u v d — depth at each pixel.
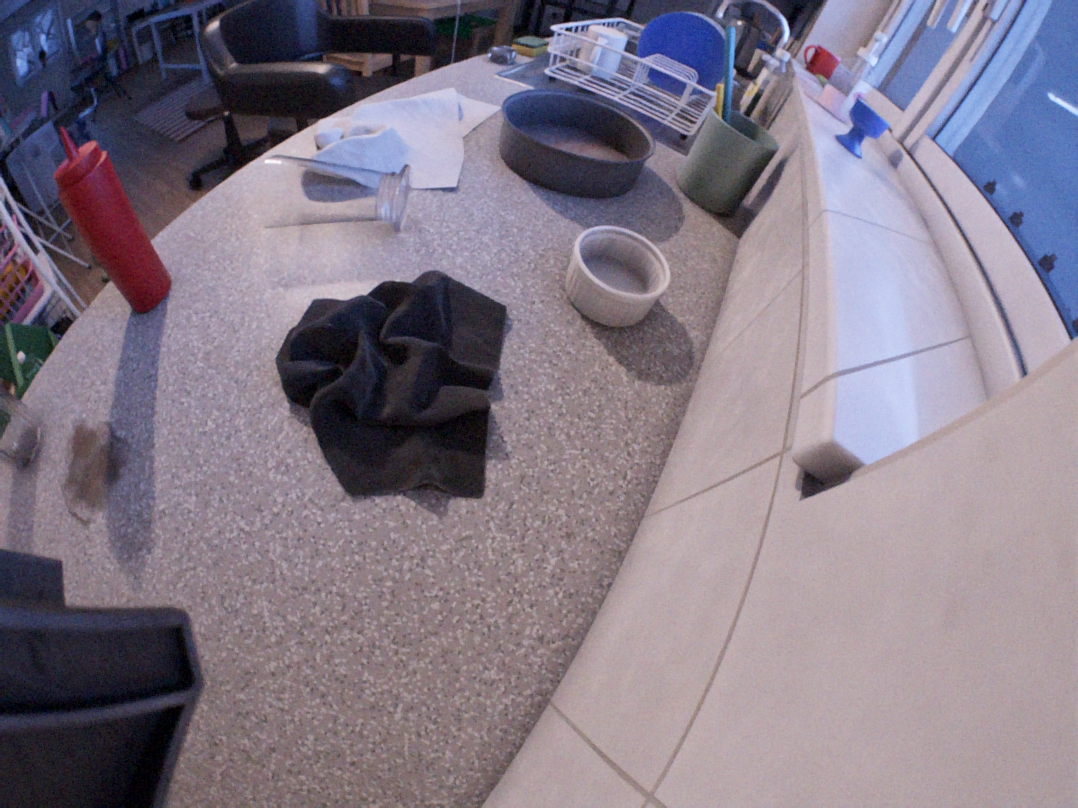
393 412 0.269
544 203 0.427
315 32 0.893
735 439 0.214
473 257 0.369
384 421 0.270
